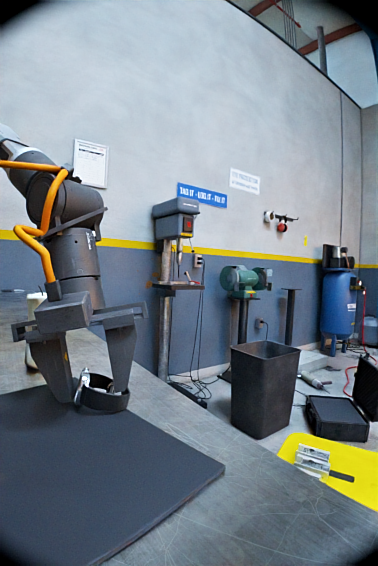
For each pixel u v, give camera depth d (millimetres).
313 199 3636
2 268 1705
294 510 174
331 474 535
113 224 2108
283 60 3126
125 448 235
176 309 2503
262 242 3101
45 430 252
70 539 141
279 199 3218
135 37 2051
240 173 2822
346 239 4263
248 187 2903
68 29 1751
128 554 139
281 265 3331
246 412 1790
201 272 2635
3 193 1668
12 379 373
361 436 1659
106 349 544
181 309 2535
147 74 2148
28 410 286
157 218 2257
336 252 3541
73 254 293
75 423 269
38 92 1710
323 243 3856
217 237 2715
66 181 296
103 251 2080
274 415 1776
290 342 3257
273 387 1726
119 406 294
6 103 1608
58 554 129
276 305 3336
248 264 2998
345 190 4156
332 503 178
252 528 160
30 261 1799
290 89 3227
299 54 3309
